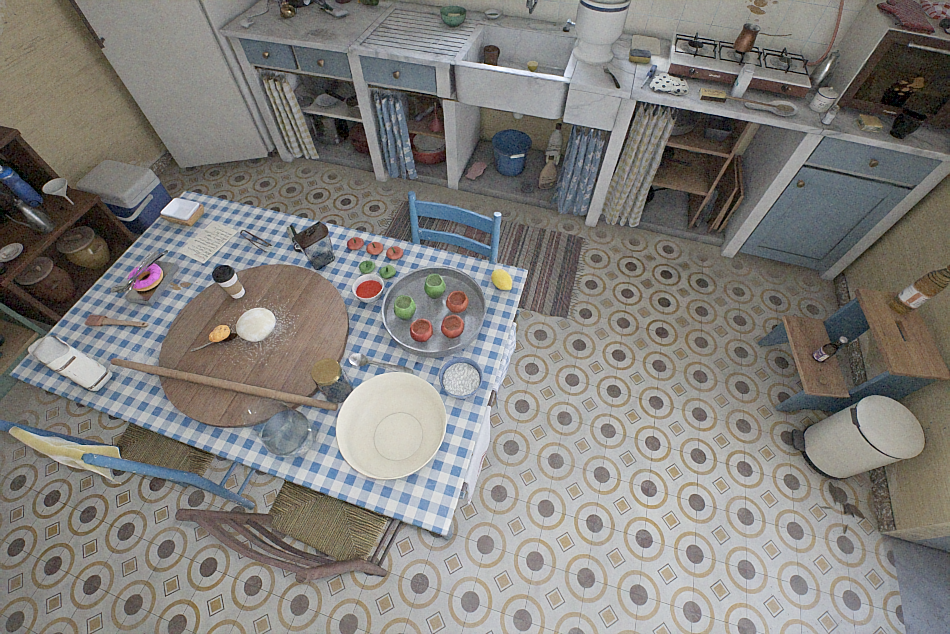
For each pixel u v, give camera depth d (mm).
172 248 1486
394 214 2647
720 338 2179
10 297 1956
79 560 1605
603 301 2301
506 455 1851
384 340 1288
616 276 2395
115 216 2212
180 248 1486
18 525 1667
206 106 2487
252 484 1775
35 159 1931
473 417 1159
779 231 2241
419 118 2570
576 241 2531
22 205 1837
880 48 1591
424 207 1526
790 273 2418
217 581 1579
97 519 1688
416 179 2807
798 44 1996
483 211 2670
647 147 2098
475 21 2259
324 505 1322
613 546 1658
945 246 1710
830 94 1752
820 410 1967
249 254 1471
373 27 2201
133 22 2069
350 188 2782
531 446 1873
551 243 2520
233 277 1273
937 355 1586
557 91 1964
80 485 1759
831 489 1771
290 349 1244
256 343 1254
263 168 2892
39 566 1589
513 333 1419
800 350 1869
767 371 2077
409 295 1376
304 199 2723
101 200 2334
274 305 1328
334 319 1301
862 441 1563
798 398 1839
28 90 2041
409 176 2727
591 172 2293
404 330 1304
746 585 1583
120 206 2325
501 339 1292
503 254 2471
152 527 1677
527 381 2043
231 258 1461
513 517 1715
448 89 2144
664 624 1517
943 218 1751
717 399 1996
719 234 2498
